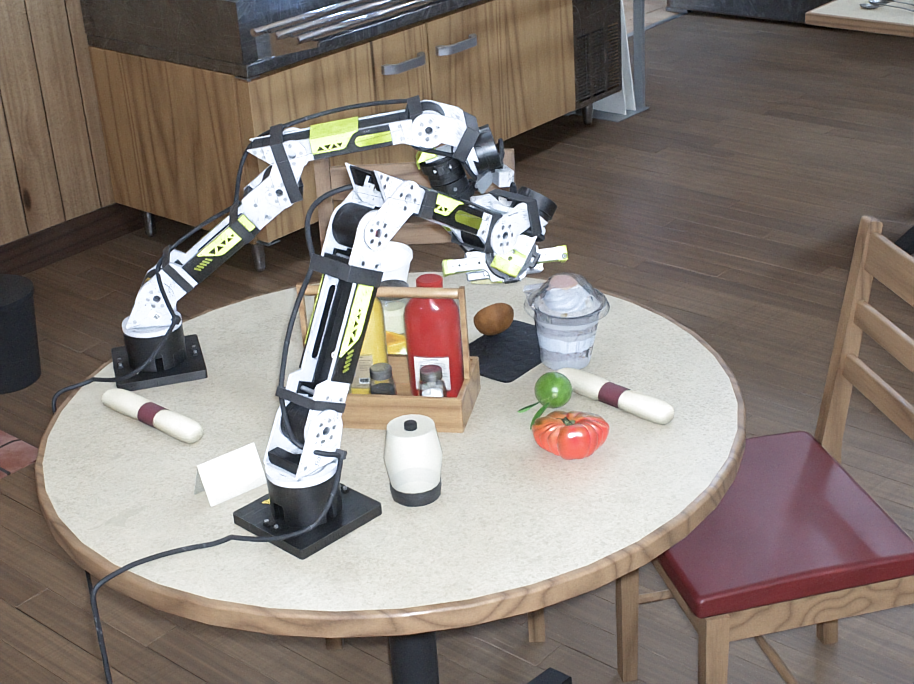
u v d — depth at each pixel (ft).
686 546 7.906
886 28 13.382
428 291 7.090
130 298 15.205
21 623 10.271
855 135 18.278
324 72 15.051
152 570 6.270
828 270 14.714
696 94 20.210
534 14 17.320
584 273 15.029
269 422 7.372
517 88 17.416
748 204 16.440
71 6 15.618
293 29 13.888
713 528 8.025
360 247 6.228
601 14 18.342
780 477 8.437
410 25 15.943
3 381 13.370
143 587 6.183
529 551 6.217
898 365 12.830
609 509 6.466
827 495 8.250
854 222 15.779
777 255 15.124
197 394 7.693
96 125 16.213
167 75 15.085
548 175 17.696
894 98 19.491
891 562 7.682
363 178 6.345
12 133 15.459
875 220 8.325
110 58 15.631
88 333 14.498
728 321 13.823
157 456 7.139
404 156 16.244
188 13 14.499
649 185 17.174
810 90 20.036
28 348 13.416
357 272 6.231
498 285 8.692
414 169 9.887
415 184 6.346
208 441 7.239
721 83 20.584
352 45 15.346
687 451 6.863
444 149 7.589
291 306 8.613
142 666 9.752
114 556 6.384
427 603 5.935
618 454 6.879
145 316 7.758
